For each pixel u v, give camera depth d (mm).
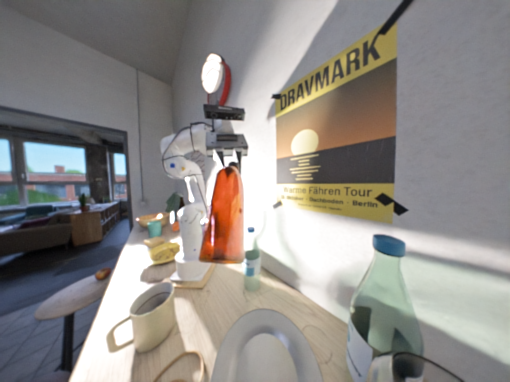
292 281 394
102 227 2776
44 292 1315
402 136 206
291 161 376
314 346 239
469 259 163
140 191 1798
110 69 1523
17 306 1149
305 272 359
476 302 160
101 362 215
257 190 502
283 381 192
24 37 1099
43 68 1180
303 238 360
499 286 148
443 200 178
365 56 234
